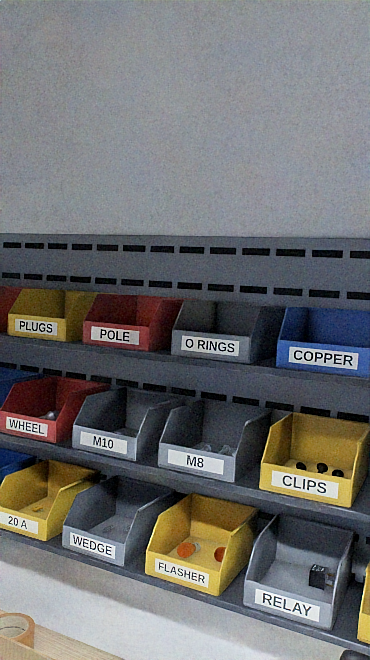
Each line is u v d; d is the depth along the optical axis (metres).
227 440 1.024
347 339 0.924
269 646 1.025
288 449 0.958
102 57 1.135
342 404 0.938
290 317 0.851
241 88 1.009
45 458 1.221
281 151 0.981
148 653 1.140
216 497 1.045
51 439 0.998
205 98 1.040
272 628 1.021
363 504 0.790
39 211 1.220
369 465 0.922
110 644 1.181
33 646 1.175
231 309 1.011
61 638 1.219
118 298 1.041
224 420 1.025
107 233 1.145
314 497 0.794
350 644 0.771
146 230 1.105
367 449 0.893
